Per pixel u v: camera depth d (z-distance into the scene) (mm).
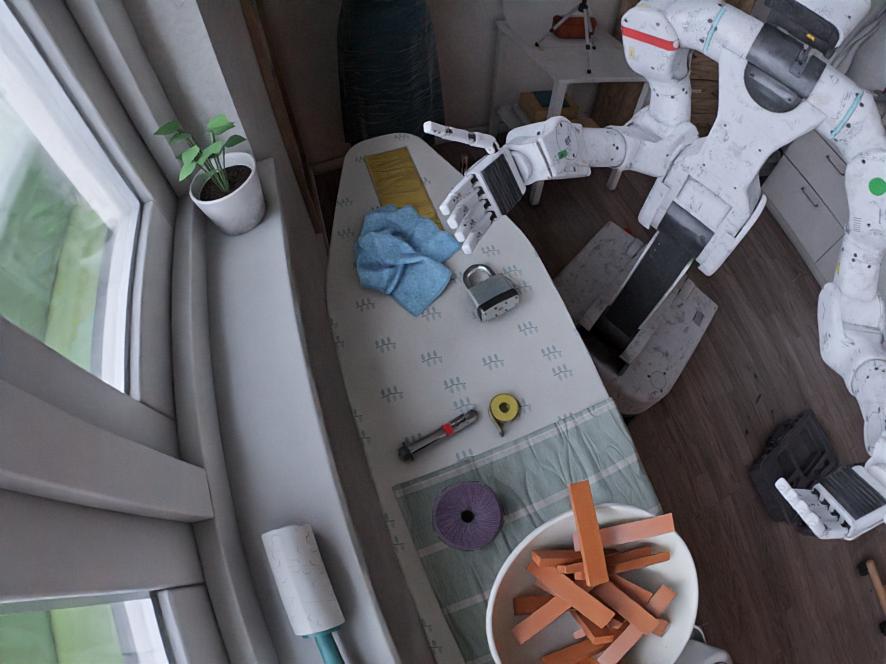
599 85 2030
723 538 1305
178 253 469
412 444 581
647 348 1237
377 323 685
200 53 408
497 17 1542
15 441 137
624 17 529
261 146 684
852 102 354
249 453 417
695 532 1326
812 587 1163
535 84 1959
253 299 496
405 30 1111
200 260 498
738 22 411
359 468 822
